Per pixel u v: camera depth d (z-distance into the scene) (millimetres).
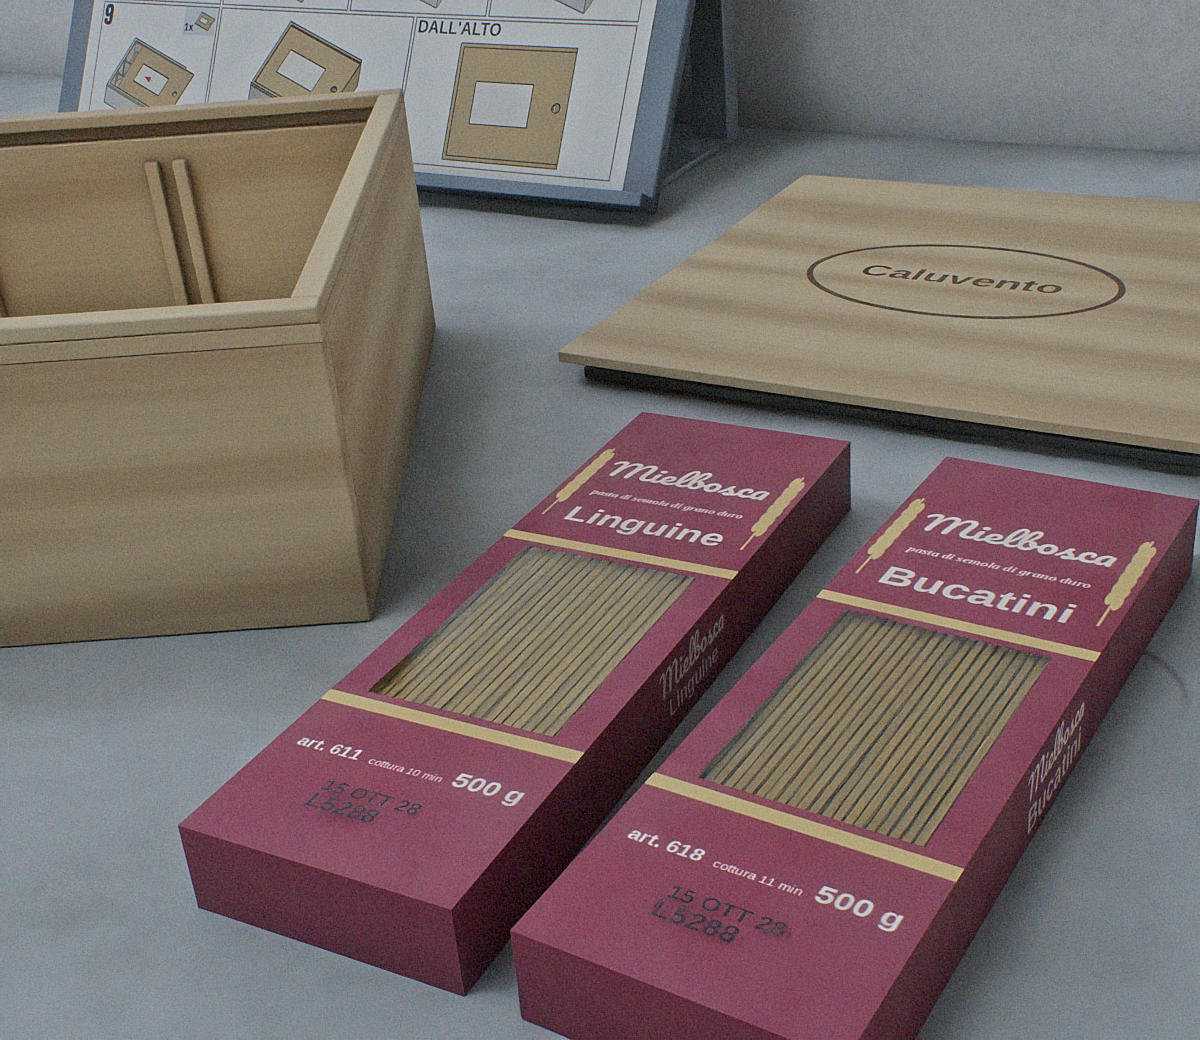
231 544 552
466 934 402
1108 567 504
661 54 912
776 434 606
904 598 498
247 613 565
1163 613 526
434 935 401
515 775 437
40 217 773
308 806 433
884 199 867
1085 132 968
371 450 591
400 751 451
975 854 397
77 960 431
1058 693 449
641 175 915
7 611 565
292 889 420
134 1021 410
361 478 566
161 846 469
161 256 781
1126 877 425
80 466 538
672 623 497
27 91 1328
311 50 1027
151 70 1089
